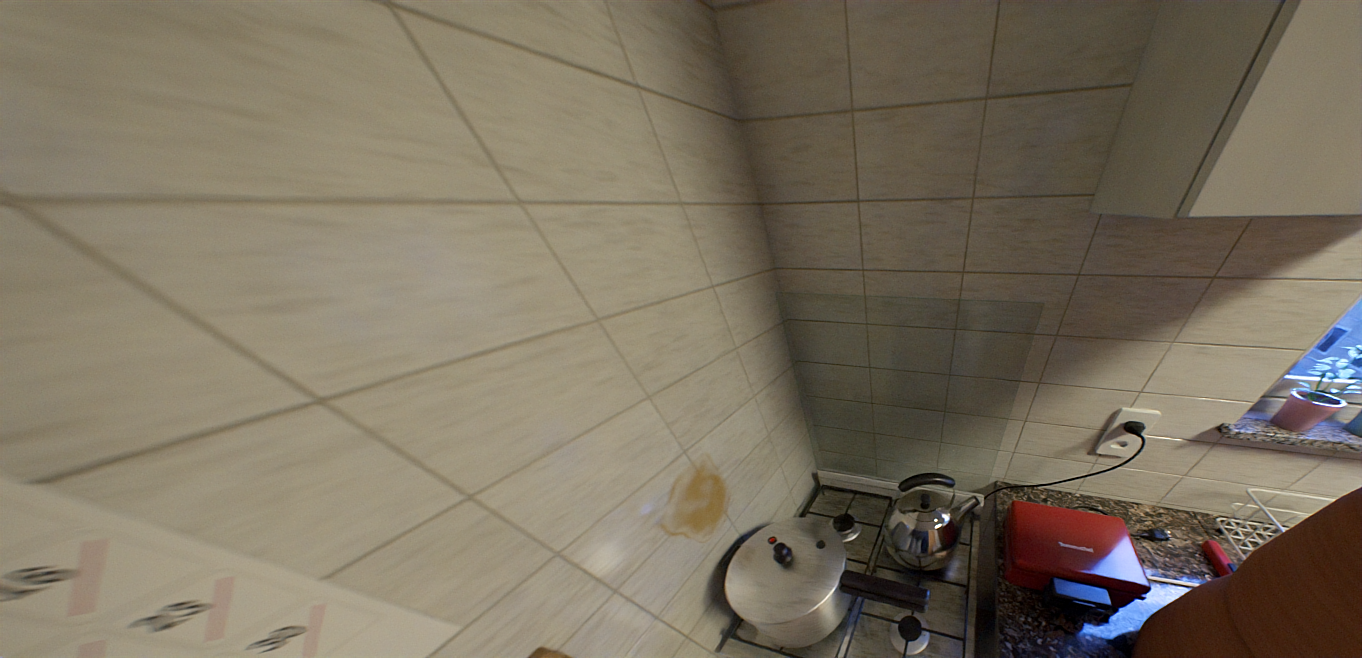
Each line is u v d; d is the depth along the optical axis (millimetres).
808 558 523
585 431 342
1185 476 699
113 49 139
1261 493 680
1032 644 534
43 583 142
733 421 567
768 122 467
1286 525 719
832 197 511
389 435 223
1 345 130
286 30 171
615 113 321
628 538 410
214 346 167
